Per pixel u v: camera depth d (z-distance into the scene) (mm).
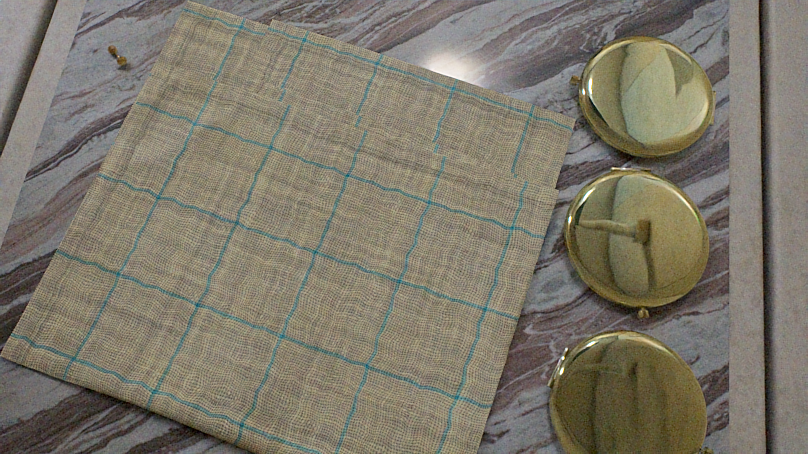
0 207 299
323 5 331
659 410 264
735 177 306
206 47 322
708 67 322
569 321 284
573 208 291
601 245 285
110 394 267
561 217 298
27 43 325
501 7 331
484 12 330
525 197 296
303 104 310
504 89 317
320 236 290
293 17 329
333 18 329
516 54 323
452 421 266
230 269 285
